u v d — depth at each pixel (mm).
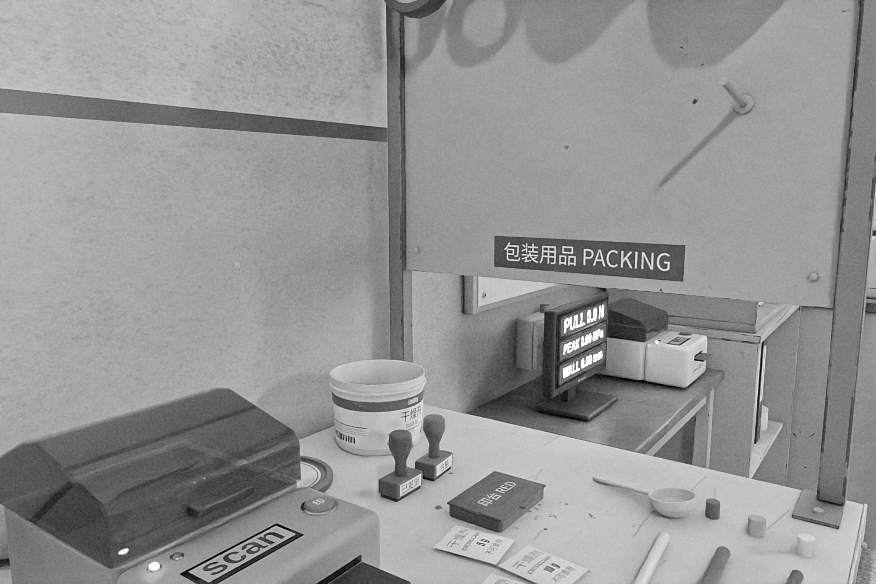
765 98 680
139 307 688
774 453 2025
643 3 736
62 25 605
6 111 574
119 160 658
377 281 987
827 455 681
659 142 745
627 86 757
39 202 602
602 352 1301
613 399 1258
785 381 1983
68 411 639
